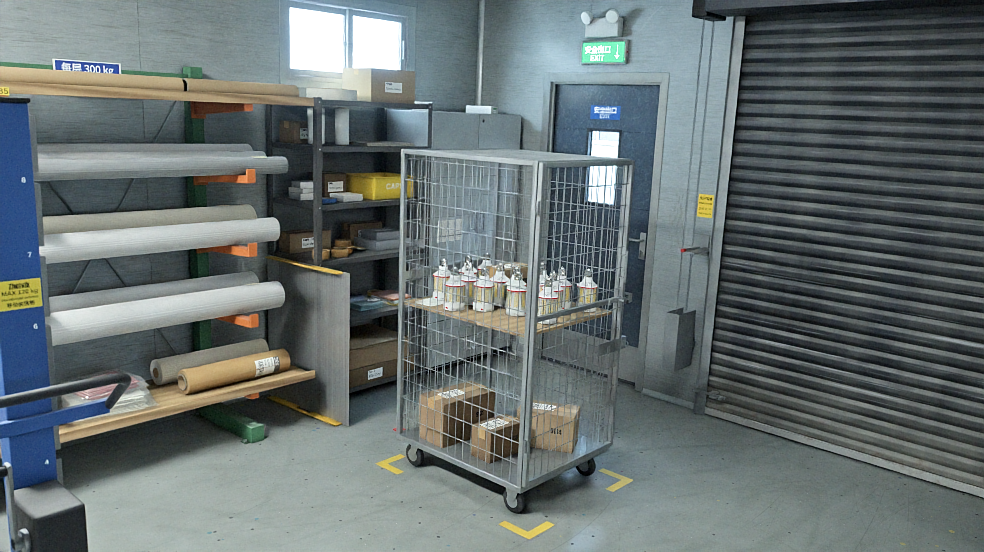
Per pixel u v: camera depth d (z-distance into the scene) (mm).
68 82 3448
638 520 3668
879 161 4161
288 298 4785
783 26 4402
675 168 5017
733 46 4585
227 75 4528
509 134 5686
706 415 5019
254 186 4777
